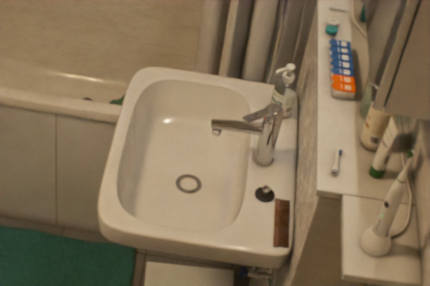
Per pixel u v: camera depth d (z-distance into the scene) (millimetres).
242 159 2199
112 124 2593
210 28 2516
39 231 2912
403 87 1452
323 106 1815
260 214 1958
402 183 1421
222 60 2496
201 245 1875
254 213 1958
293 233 1934
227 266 2924
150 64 3231
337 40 1956
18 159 2743
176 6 3088
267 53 2493
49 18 3154
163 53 3201
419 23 1358
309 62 2169
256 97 2260
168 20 3122
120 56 3222
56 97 2577
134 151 2201
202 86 2286
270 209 1973
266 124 1987
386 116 1661
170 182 2173
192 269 2861
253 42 2463
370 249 1518
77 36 3188
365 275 1490
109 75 3267
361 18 2065
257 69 2528
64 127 2622
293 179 2054
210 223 2086
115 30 3162
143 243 1890
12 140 2685
